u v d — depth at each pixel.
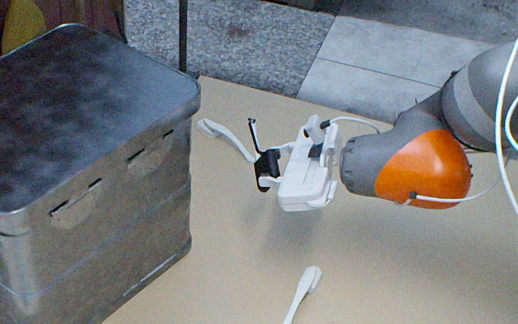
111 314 1.373
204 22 3.416
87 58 1.268
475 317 1.365
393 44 3.310
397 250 1.467
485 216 1.526
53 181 1.077
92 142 1.129
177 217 1.370
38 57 1.273
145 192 1.258
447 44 3.320
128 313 1.377
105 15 2.533
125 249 1.298
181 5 1.654
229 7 3.500
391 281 1.419
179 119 1.196
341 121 1.715
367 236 1.491
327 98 3.053
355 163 1.278
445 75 3.166
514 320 1.360
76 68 1.250
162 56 3.244
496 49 1.052
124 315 1.374
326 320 1.364
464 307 1.379
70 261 1.206
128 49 1.283
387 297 1.395
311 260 1.452
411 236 1.491
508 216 1.526
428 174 1.214
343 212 1.532
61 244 1.162
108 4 2.528
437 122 1.255
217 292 1.405
